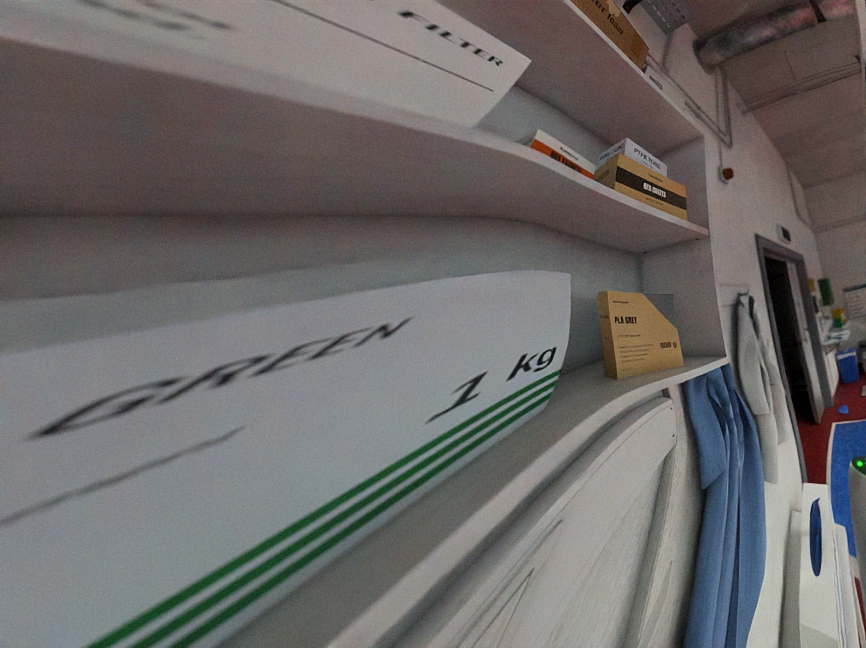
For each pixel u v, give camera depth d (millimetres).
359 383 221
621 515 412
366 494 225
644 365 381
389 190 265
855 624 826
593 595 437
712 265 664
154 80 172
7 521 191
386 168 234
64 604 195
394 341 228
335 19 228
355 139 203
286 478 212
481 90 260
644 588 477
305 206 280
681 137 825
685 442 564
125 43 168
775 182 3125
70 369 196
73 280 265
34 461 192
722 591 592
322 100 182
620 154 494
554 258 446
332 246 298
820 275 4320
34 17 164
